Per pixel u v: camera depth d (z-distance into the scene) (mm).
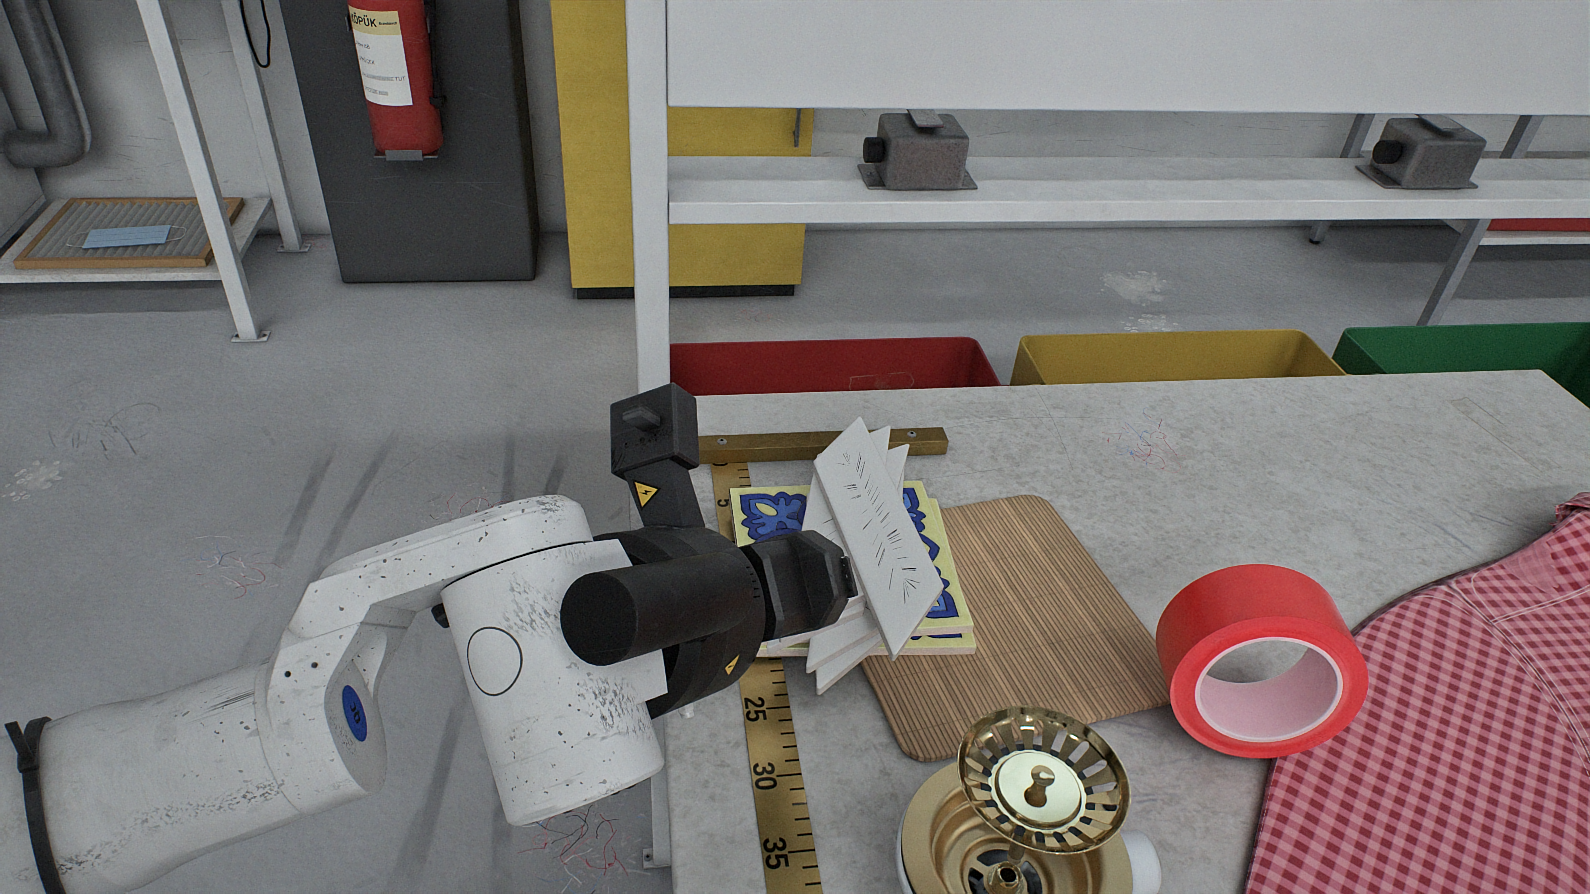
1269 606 605
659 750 424
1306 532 836
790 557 566
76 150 2580
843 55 817
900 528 715
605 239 2620
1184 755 658
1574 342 1635
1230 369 1569
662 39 790
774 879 574
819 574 571
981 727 509
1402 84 900
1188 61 860
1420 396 1006
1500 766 657
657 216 878
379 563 402
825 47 811
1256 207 956
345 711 411
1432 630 748
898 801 619
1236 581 631
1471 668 720
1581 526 798
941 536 773
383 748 442
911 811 540
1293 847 603
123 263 2437
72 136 2556
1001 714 514
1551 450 948
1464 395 1013
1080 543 802
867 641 676
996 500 837
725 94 823
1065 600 753
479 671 405
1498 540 843
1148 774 645
